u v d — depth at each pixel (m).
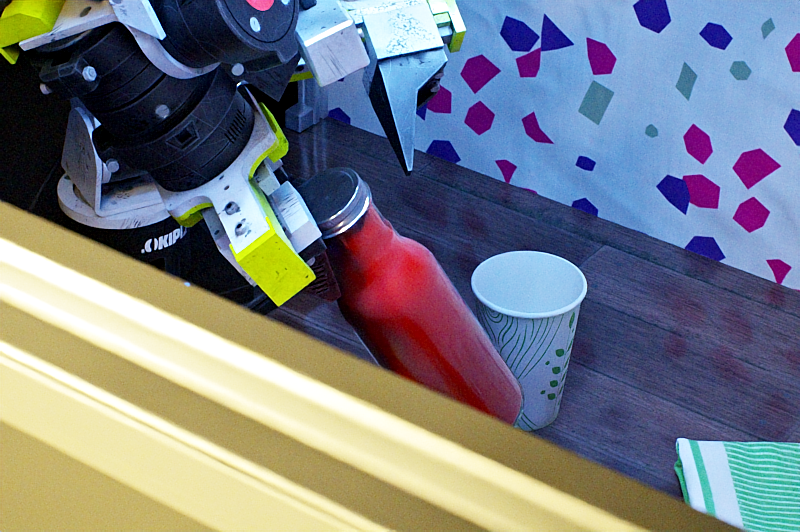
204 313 0.188
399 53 1.062
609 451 1.405
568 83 1.617
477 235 1.636
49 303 0.196
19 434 0.175
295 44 0.859
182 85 0.888
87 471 0.172
